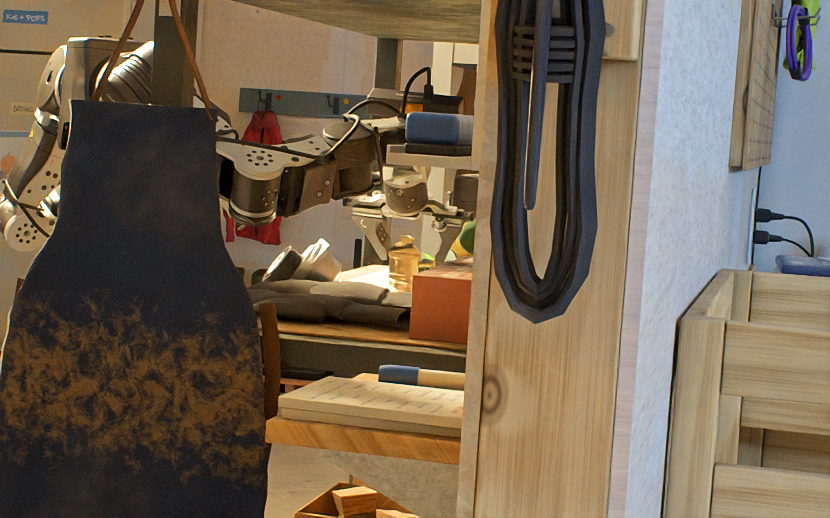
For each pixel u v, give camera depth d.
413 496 1.352
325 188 1.958
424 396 1.381
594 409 1.101
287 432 1.318
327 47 6.482
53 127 2.280
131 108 1.675
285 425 1.318
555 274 1.028
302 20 6.500
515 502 1.120
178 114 1.663
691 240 1.488
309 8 1.962
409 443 1.293
